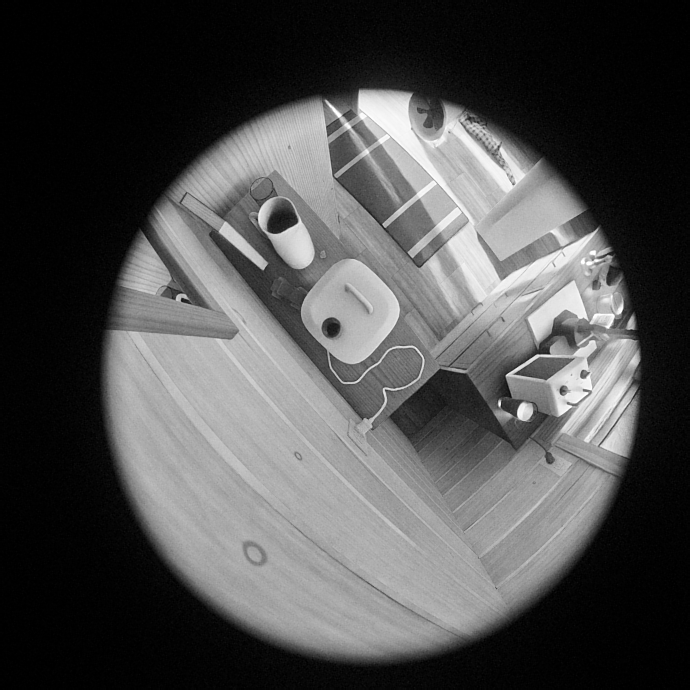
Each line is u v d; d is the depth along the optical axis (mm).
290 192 560
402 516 362
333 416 453
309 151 641
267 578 103
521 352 772
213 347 226
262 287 594
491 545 621
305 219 576
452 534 569
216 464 132
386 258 1503
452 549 463
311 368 588
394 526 305
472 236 1519
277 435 226
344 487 270
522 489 695
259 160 540
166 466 98
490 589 444
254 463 166
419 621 170
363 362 645
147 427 101
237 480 139
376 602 153
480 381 775
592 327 605
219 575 83
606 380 697
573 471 586
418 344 650
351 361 387
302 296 572
